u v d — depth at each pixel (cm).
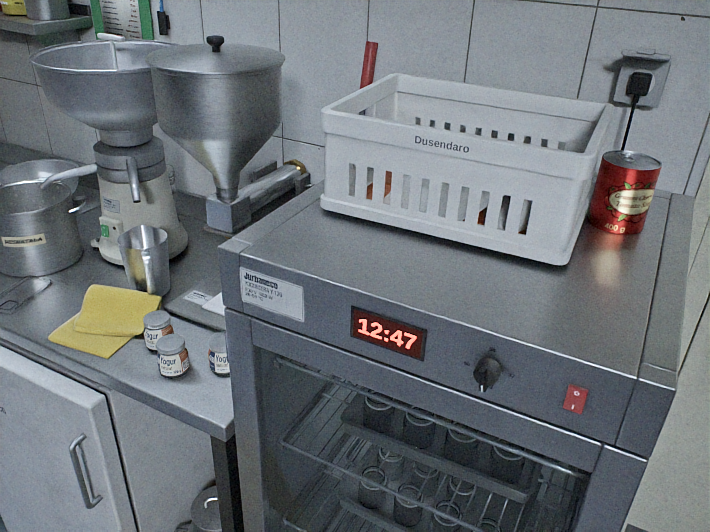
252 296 89.6
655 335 73.2
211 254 170.9
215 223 132.8
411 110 115.4
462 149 83.8
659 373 67.0
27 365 136.5
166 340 124.4
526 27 123.9
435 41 133.8
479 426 80.1
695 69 113.4
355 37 142.2
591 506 77.2
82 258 166.5
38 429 142.2
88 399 127.9
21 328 138.4
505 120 108.5
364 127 88.8
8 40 199.4
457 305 77.3
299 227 94.7
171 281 157.9
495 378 72.9
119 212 156.6
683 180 122.6
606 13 116.2
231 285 90.8
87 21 176.4
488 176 84.5
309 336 88.7
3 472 165.3
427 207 90.9
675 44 113.1
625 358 69.1
